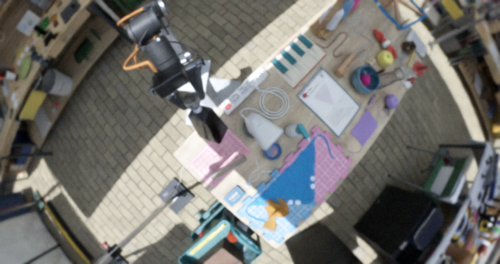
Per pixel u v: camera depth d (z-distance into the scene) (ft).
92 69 5.553
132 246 5.347
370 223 4.816
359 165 5.455
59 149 5.452
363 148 3.016
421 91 5.550
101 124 5.490
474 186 2.994
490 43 3.139
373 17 3.110
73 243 5.175
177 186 5.102
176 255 5.348
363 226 4.974
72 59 4.937
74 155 5.449
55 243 4.819
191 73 1.367
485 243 2.701
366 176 5.446
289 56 3.016
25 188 5.377
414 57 3.085
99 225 5.376
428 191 3.744
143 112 5.504
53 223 5.352
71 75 4.916
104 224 5.383
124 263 5.193
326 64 3.064
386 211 4.601
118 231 5.362
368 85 2.989
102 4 3.097
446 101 5.547
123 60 5.562
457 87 5.575
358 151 3.014
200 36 5.584
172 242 5.363
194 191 5.441
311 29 3.083
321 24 2.778
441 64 5.605
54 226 5.335
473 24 3.097
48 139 5.478
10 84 2.959
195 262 3.028
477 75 4.855
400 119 5.510
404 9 5.682
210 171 2.992
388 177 5.442
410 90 5.550
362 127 3.019
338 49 3.076
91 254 5.312
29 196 5.371
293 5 5.635
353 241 5.363
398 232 3.664
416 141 5.485
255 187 2.993
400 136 5.491
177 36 5.586
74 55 4.916
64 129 5.477
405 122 5.506
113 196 5.407
